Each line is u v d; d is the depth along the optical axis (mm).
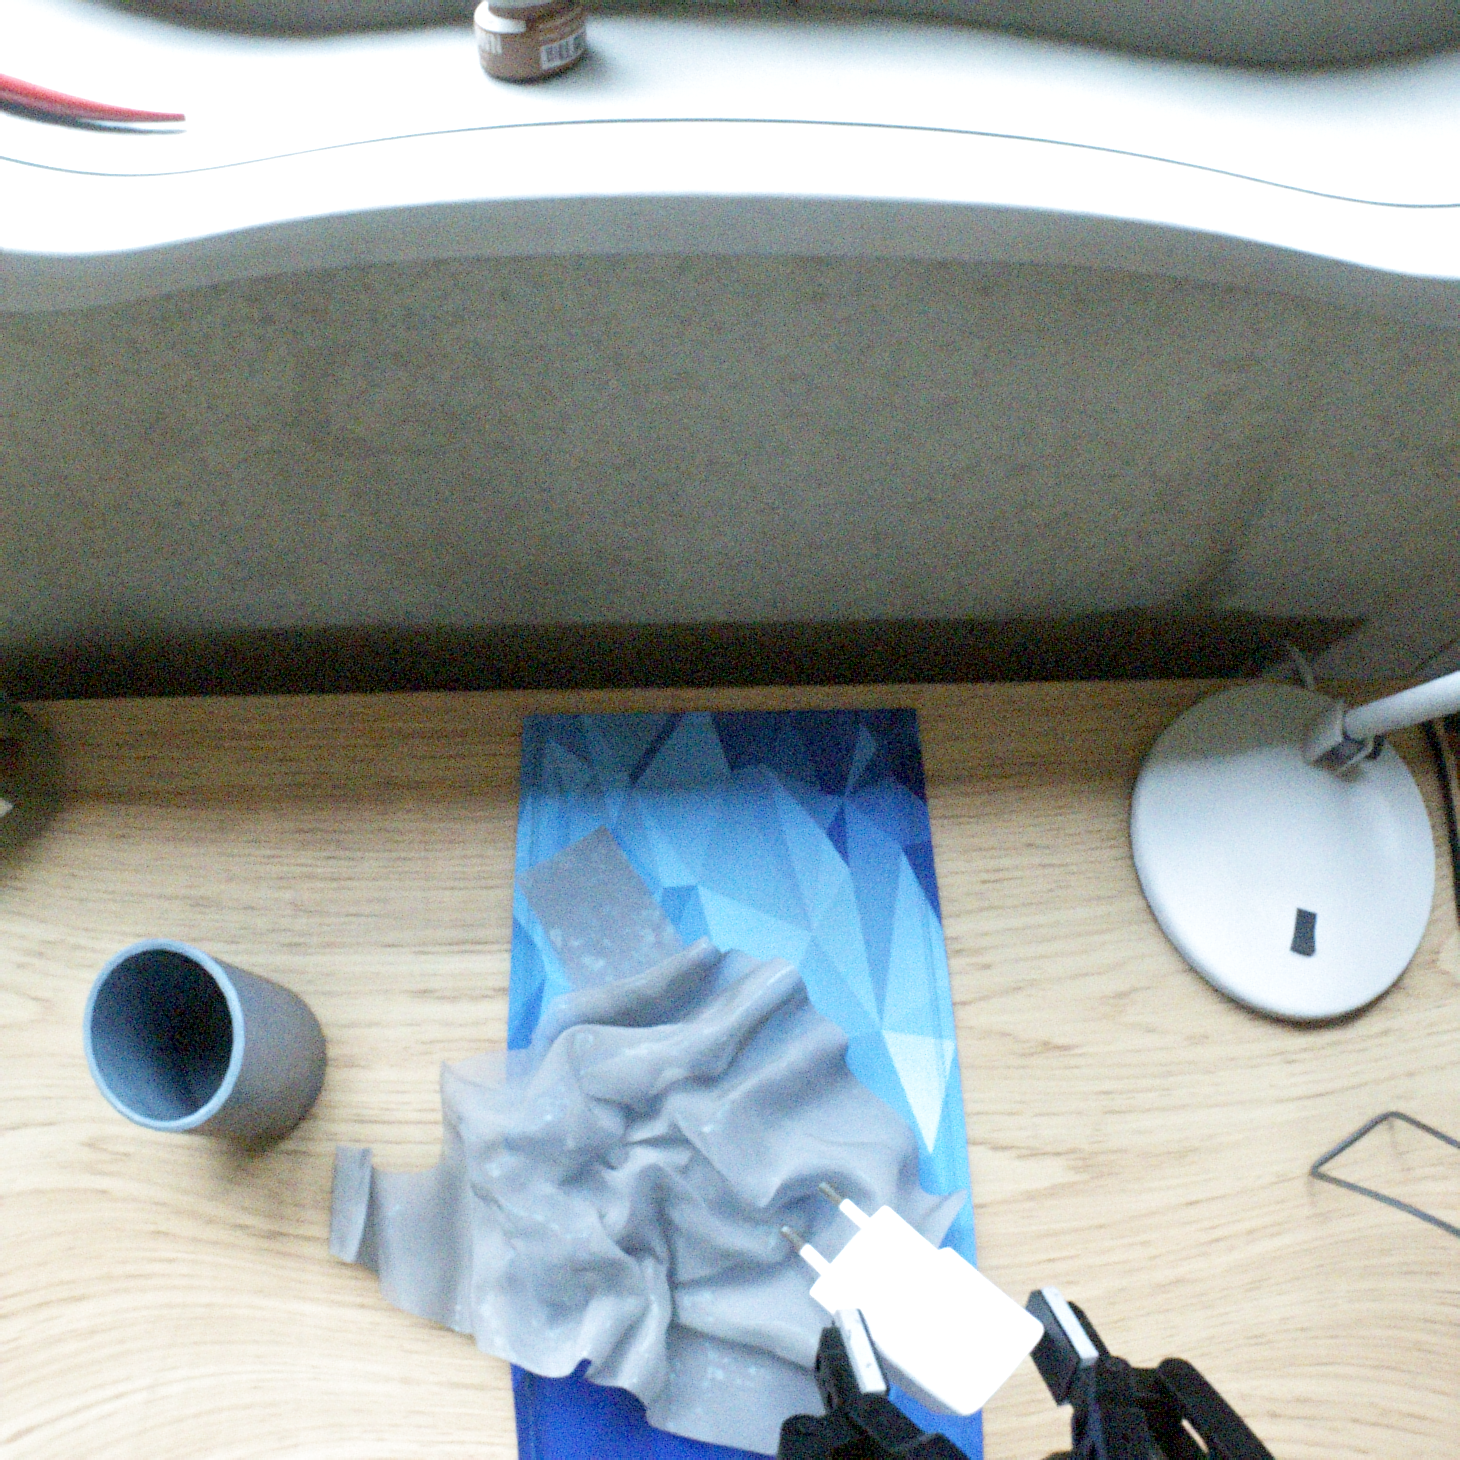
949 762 501
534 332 347
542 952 449
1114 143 280
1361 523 479
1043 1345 262
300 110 271
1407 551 504
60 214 249
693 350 359
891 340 359
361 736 489
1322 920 453
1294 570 524
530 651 575
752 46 288
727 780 487
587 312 340
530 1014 438
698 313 343
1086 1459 206
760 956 454
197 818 467
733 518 459
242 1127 362
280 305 323
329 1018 434
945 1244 409
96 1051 334
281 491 422
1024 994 456
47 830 457
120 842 459
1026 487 447
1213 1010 457
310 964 443
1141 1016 455
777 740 497
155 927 444
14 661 545
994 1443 373
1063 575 521
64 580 469
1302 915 452
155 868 455
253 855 461
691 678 619
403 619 534
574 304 336
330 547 466
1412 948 455
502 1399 372
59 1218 385
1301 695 508
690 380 374
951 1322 260
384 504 437
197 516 433
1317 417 400
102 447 377
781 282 331
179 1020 411
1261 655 578
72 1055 414
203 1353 368
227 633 537
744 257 321
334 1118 417
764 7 301
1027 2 298
